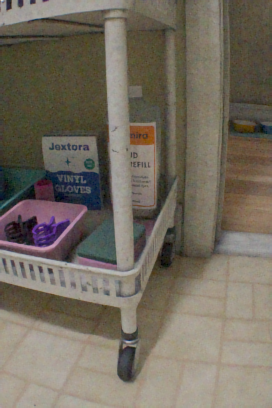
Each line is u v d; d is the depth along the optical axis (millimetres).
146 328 509
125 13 256
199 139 588
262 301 548
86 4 251
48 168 583
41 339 484
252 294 568
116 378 417
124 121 294
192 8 496
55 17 284
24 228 460
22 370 422
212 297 570
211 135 584
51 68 622
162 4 379
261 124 1659
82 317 534
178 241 686
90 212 591
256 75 1778
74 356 455
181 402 375
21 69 639
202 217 651
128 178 318
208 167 609
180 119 600
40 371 424
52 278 419
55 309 551
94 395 389
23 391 387
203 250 681
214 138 585
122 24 260
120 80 278
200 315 530
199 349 461
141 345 476
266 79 1770
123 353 404
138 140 506
